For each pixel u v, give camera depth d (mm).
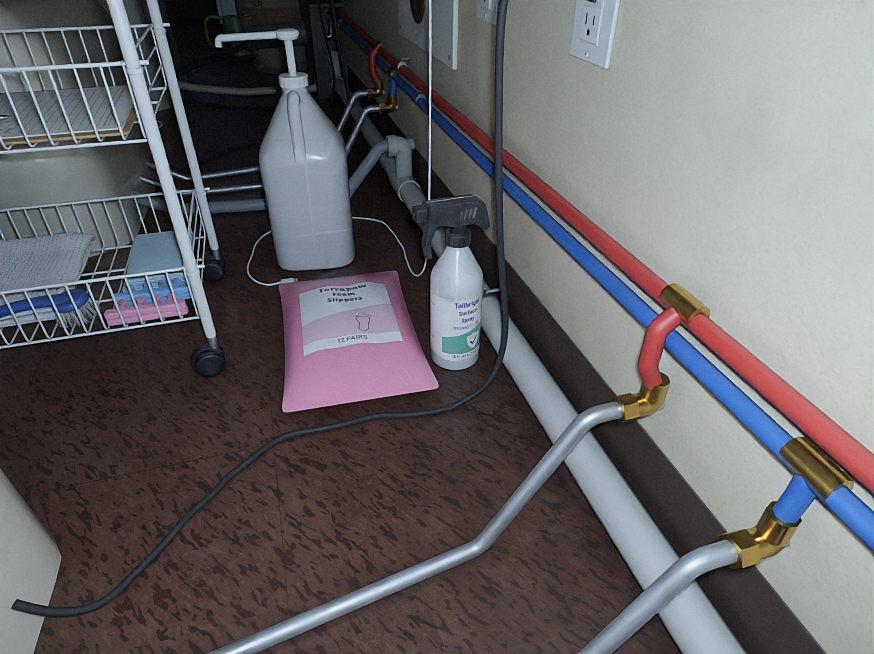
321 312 802
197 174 864
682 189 441
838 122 313
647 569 489
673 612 460
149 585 526
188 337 838
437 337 754
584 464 580
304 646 482
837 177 318
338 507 596
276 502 601
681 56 419
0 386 751
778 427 368
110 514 589
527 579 531
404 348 757
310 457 651
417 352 764
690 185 432
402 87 1141
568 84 578
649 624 497
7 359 797
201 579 531
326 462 645
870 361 318
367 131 1487
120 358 798
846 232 319
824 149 323
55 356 802
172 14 3484
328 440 673
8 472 634
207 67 2364
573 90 570
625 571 537
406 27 1104
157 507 596
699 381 424
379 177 1357
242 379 762
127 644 484
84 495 609
